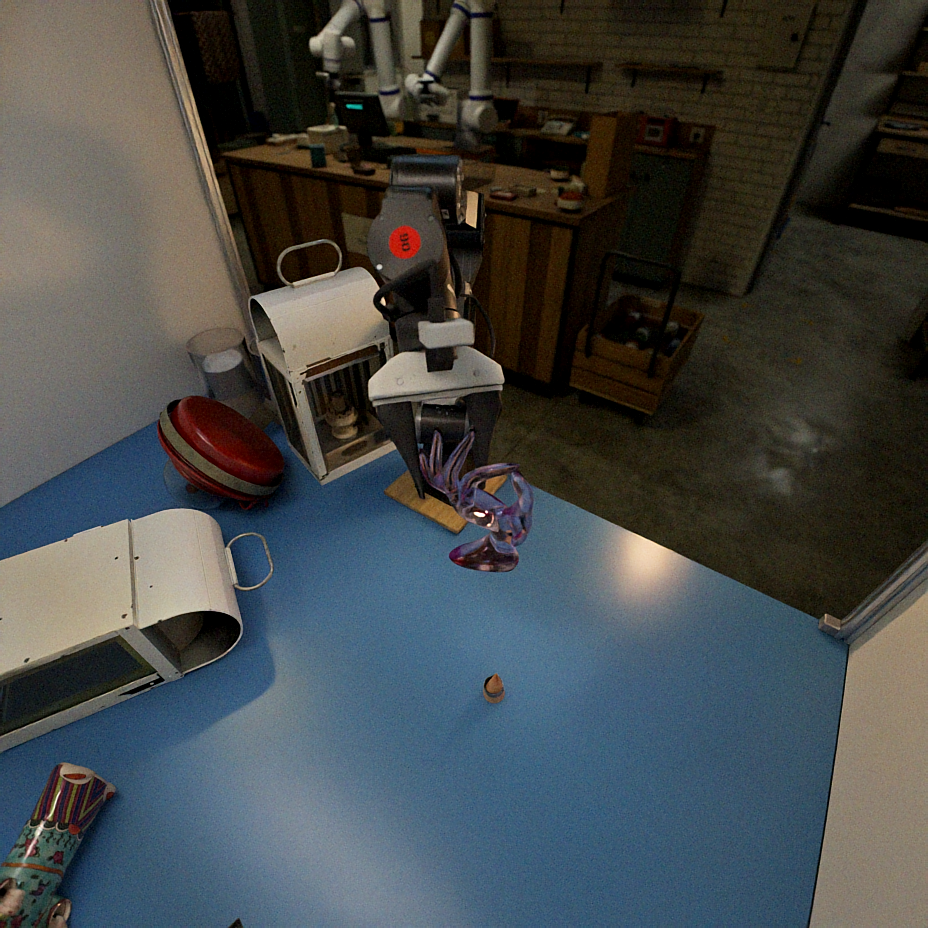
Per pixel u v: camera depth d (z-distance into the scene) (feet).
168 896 1.370
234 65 14.664
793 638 1.992
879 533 6.119
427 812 1.547
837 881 1.306
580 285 7.242
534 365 7.985
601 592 2.160
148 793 1.568
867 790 1.386
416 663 1.918
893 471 6.990
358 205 8.182
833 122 16.051
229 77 14.795
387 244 1.147
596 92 10.742
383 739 1.710
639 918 1.347
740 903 1.366
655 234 10.778
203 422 2.199
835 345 9.794
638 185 10.425
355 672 1.888
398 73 20.972
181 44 13.317
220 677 1.865
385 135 8.360
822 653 1.942
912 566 1.628
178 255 2.765
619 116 6.856
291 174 8.627
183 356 3.043
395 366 1.356
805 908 1.352
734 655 1.940
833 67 8.561
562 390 8.455
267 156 9.073
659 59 9.729
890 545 5.974
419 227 1.139
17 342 2.290
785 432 7.647
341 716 1.766
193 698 1.803
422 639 1.993
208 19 13.577
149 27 2.195
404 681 1.864
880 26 14.060
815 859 1.439
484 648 1.966
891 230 15.940
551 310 7.201
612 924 1.338
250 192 9.585
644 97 10.283
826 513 6.374
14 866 1.232
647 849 1.471
